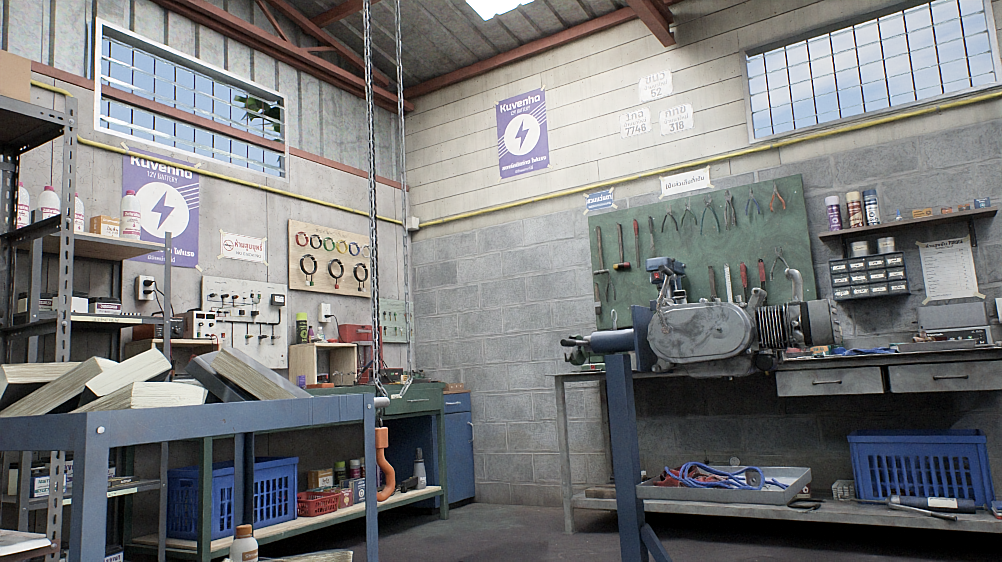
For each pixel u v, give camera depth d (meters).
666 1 4.317
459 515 4.367
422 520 4.277
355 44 4.966
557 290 4.599
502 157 4.966
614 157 4.477
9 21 3.179
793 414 3.730
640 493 1.724
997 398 3.262
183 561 3.474
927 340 2.988
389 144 5.368
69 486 2.917
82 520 0.875
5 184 2.556
